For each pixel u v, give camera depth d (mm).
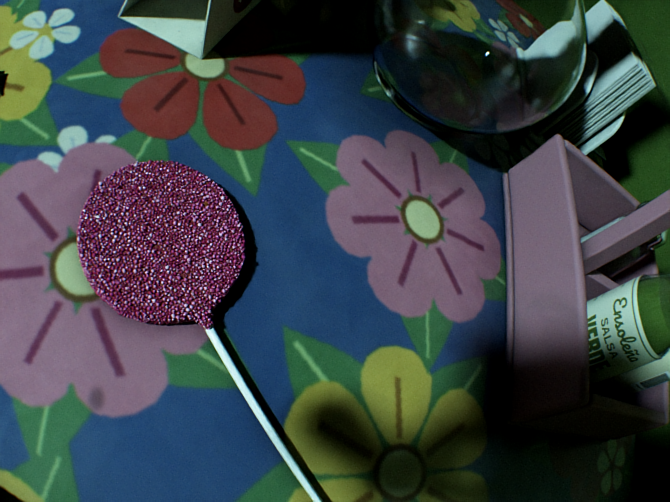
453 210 300
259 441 193
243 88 264
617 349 211
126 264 189
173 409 182
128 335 186
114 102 223
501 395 260
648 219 206
